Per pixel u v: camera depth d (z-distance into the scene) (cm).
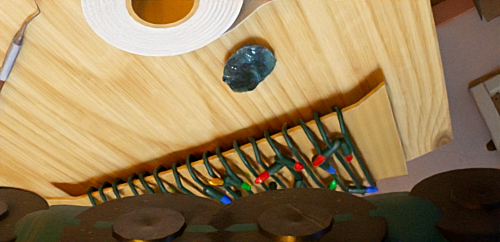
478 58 121.0
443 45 129.8
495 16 118.2
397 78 31.9
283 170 35.2
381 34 28.7
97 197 36.2
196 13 23.9
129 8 23.3
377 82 31.9
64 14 25.9
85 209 5.3
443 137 38.5
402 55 30.3
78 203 36.8
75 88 30.0
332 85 31.7
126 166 36.6
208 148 35.6
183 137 34.4
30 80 29.3
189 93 31.0
